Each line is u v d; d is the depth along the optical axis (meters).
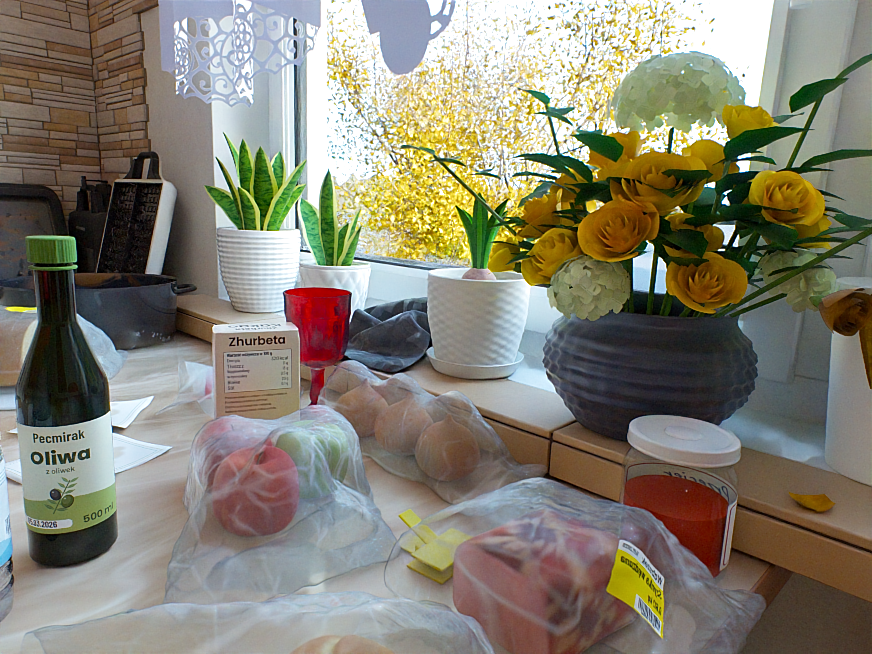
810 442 0.652
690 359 0.568
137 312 1.119
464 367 0.820
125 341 1.115
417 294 1.119
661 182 0.534
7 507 0.418
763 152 0.684
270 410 0.710
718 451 0.463
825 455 0.599
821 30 0.649
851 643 0.588
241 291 1.217
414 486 0.635
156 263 1.392
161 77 1.476
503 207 0.814
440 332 0.836
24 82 1.643
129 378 0.963
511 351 0.842
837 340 0.568
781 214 0.483
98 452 0.481
